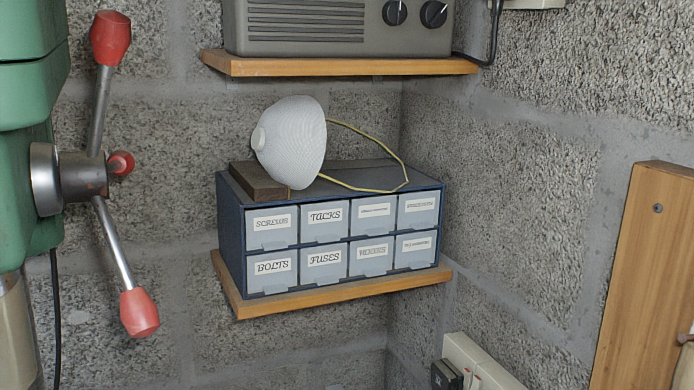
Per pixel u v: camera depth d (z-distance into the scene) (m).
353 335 0.938
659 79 0.445
